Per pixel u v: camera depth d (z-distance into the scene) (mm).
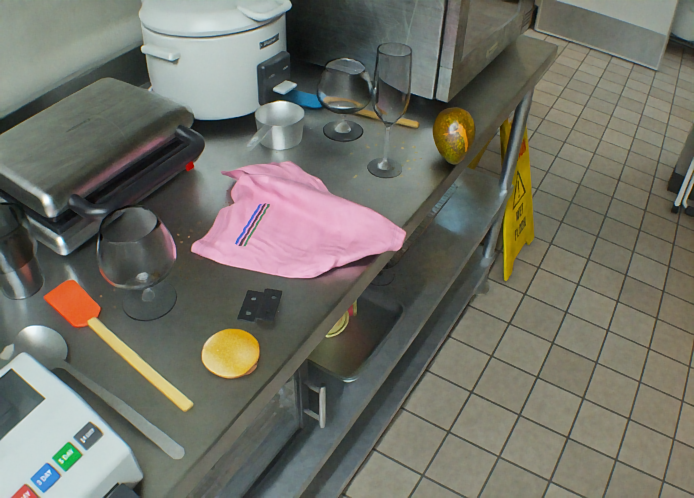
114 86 943
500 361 1803
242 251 815
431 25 1021
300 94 1160
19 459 467
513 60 1354
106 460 503
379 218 849
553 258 2165
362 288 821
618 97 3225
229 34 947
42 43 972
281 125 1072
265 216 864
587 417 1647
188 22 918
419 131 1083
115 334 706
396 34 1070
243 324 729
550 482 1492
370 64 1142
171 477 570
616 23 3554
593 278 2090
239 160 994
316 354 1250
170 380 661
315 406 1166
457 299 1778
